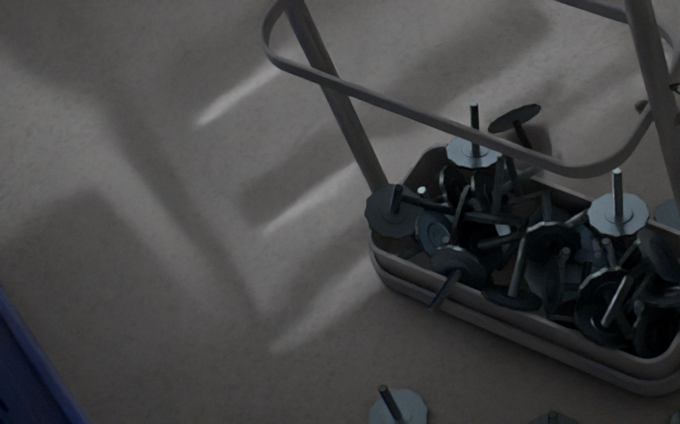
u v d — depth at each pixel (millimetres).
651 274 1112
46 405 1042
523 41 1300
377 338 1177
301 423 1151
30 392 1050
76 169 1322
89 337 1228
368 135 1280
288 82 1326
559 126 1247
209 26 1378
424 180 1226
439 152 1220
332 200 1253
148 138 1324
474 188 1179
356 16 1351
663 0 1294
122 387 1198
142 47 1381
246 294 1221
